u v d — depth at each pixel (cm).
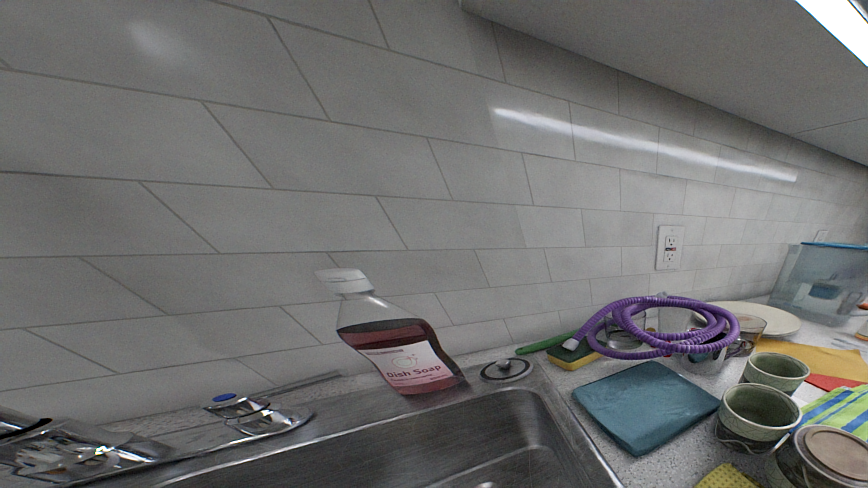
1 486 21.1
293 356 33.6
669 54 30.0
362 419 30.4
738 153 50.9
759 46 28.0
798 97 38.6
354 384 36.7
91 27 17.5
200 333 28.2
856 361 49.2
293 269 29.0
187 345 28.2
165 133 20.9
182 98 20.4
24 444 19.7
